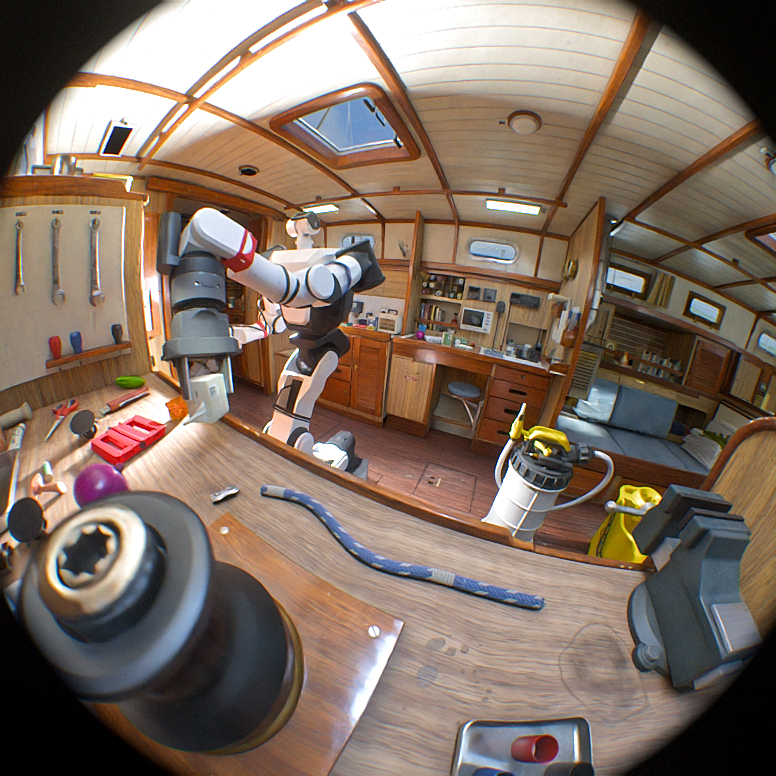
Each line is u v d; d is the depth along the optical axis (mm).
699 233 666
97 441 240
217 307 314
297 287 470
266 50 276
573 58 240
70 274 275
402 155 989
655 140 365
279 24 216
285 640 97
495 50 304
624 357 1566
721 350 1140
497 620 164
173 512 81
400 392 1994
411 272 1904
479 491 1528
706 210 494
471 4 172
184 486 254
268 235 1912
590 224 1057
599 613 151
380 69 423
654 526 184
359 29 266
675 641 76
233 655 68
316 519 263
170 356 250
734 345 1040
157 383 515
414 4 192
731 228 452
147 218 896
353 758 56
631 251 1273
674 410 1333
